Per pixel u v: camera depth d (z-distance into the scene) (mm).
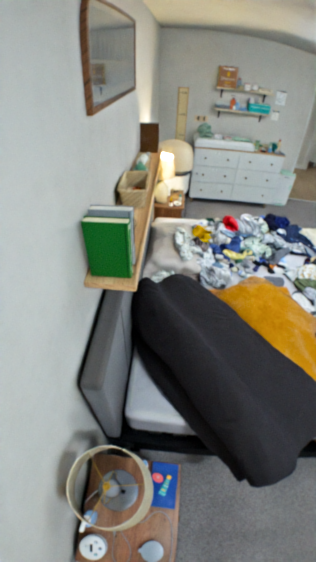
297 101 2937
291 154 3523
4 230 389
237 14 1279
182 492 1394
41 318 550
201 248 1931
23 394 485
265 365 1022
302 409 894
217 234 2106
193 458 1533
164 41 2640
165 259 1858
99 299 1060
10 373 436
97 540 761
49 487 615
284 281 1827
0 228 378
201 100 3179
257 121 3267
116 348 967
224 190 3646
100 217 702
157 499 900
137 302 1230
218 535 1209
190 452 1370
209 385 932
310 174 5044
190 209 3746
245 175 3430
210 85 3011
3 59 284
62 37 430
